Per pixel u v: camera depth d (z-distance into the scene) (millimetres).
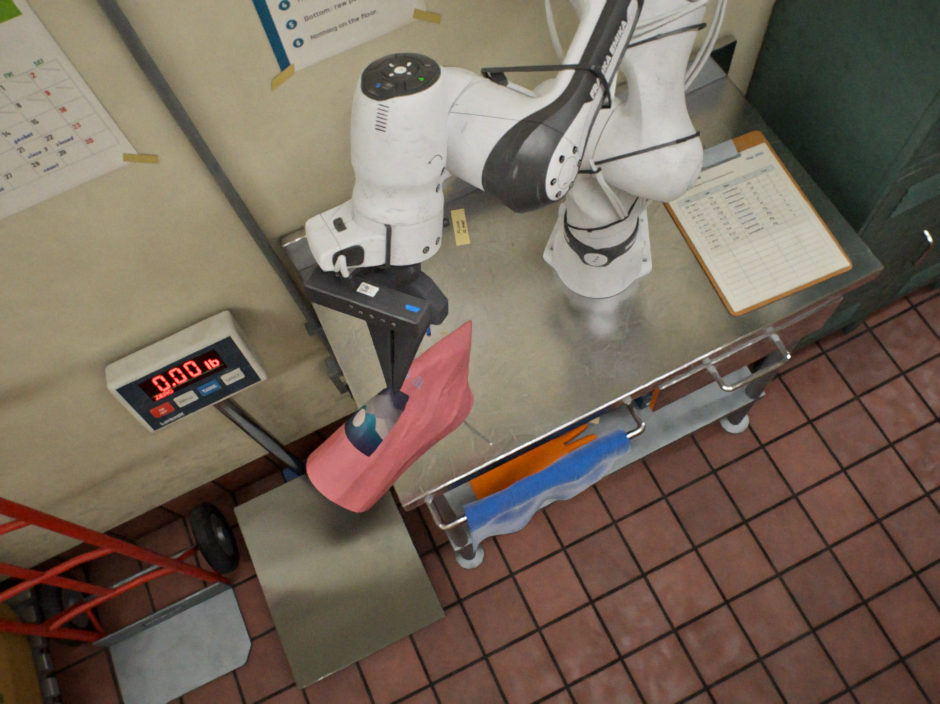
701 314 1313
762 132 1441
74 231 1127
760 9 1404
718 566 2013
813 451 2102
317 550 2023
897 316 2225
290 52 1032
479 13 1121
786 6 1377
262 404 1841
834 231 1349
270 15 970
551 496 1459
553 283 1362
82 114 969
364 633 1933
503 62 1229
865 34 1230
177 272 1306
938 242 1807
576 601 2014
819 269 1318
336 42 1051
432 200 729
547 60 1270
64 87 926
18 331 1252
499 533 1444
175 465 1907
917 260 1730
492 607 2028
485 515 1296
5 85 890
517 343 1325
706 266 1342
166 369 1406
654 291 1338
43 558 2020
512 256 1391
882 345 2197
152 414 1464
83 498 1838
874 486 2051
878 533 2005
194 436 1824
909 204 1471
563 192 730
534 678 1953
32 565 2026
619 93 1396
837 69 1328
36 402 1435
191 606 2090
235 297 1438
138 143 1047
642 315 1323
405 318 737
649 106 976
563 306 1344
